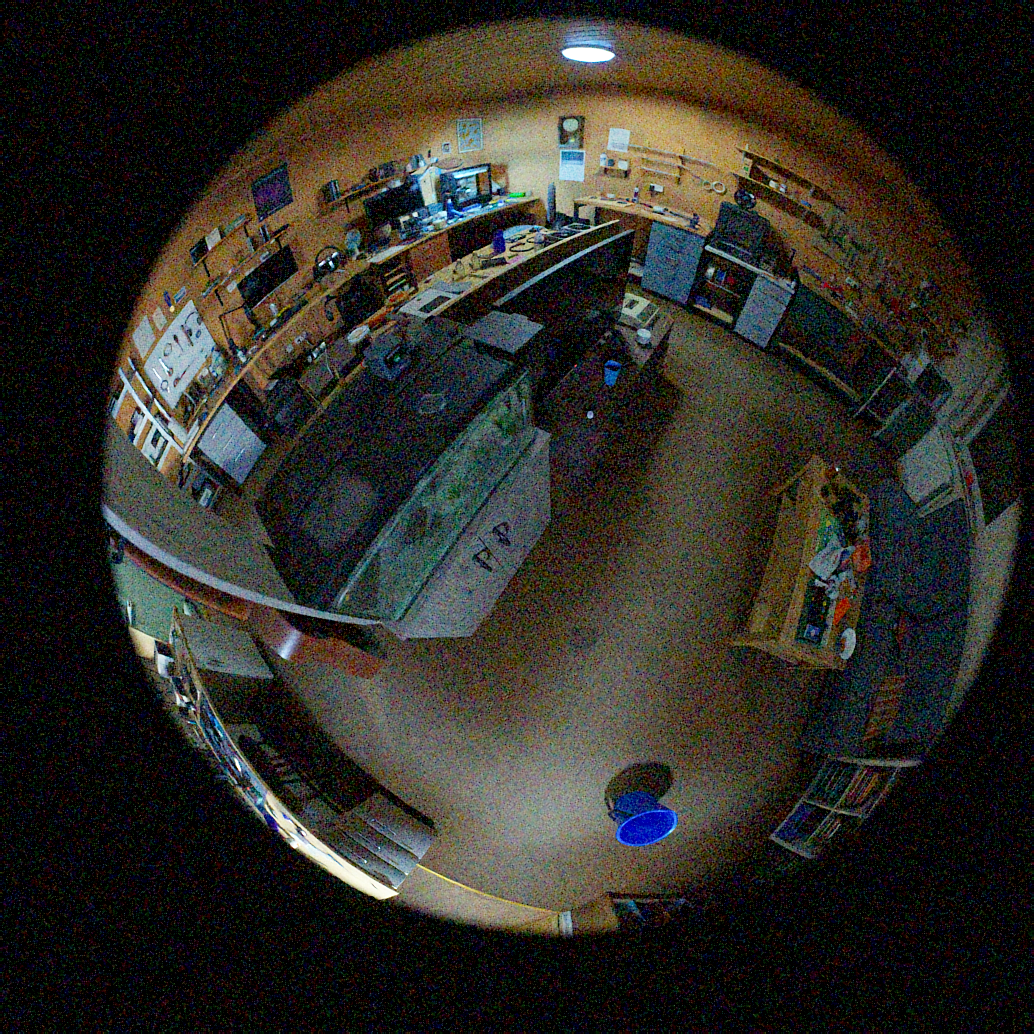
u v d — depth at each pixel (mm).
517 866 512
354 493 416
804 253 1608
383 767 818
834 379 1990
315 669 1036
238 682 581
